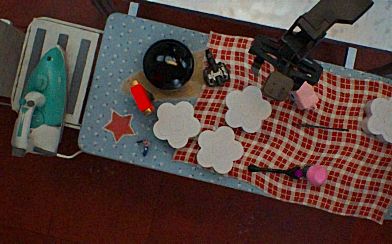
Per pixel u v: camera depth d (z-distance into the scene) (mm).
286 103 1149
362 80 1151
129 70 1147
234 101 1105
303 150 1150
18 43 1292
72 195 2004
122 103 1147
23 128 1010
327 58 2013
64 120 1149
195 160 1147
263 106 1105
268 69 1149
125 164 2006
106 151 1146
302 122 1150
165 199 2008
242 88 1149
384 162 1152
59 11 2002
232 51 1148
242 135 1149
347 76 1152
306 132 1150
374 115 1106
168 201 2008
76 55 1155
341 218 2015
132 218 2006
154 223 2007
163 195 2008
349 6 743
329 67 1151
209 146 1104
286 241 2013
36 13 2001
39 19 1155
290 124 1150
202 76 1148
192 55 1097
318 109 1150
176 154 1146
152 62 1072
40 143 1085
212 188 2010
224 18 1150
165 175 2008
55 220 2004
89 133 1146
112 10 1416
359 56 2015
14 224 2002
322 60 2013
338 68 1151
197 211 2009
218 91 1148
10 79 1297
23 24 2001
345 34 1128
